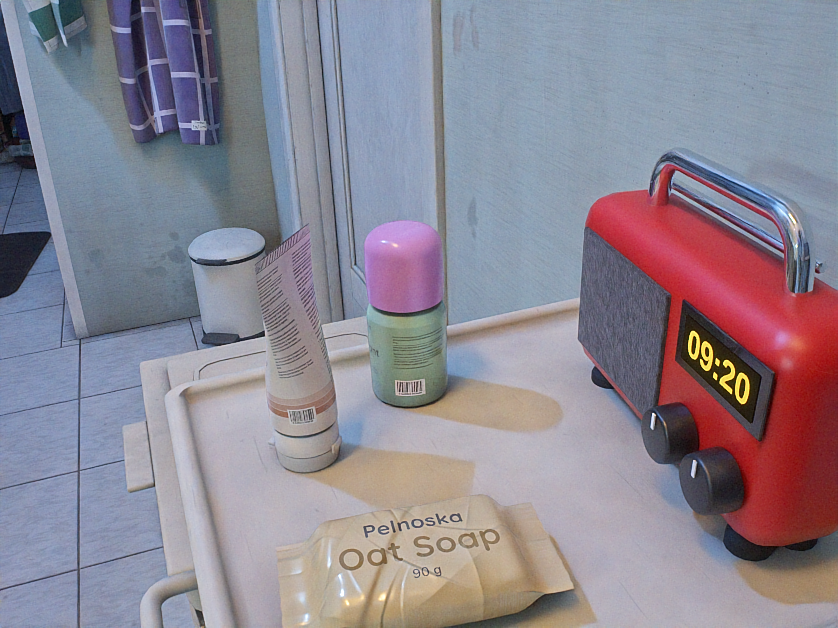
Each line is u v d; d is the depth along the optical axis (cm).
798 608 31.3
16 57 179.7
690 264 34.8
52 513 147.4
